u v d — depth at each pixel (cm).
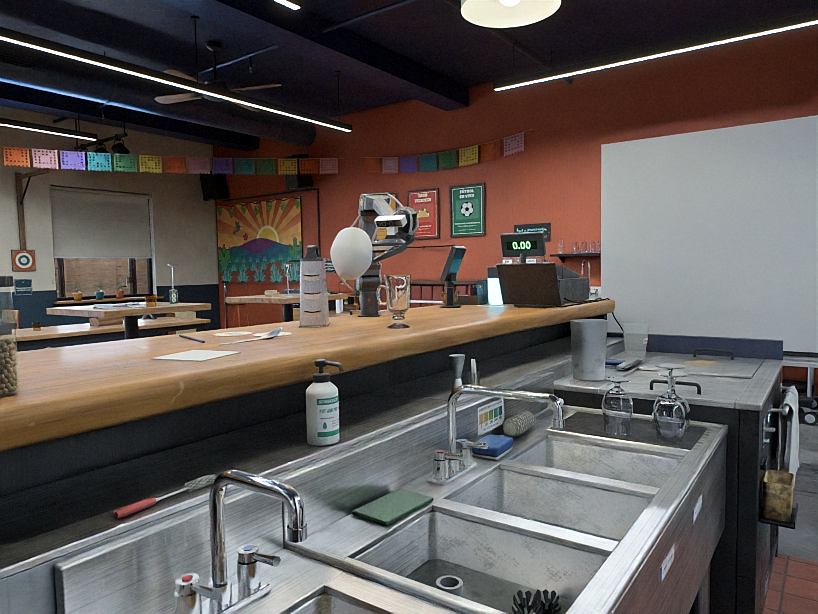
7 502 90.2
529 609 92.8
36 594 72.8
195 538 88.2
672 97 557.7
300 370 119.7
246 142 872.9
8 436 76.9
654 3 471.7
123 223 844.3
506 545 111.1
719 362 236.8
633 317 299.7
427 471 138.8
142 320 620.8
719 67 533.7
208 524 90.0
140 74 443.2
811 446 398.3
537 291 228.4
